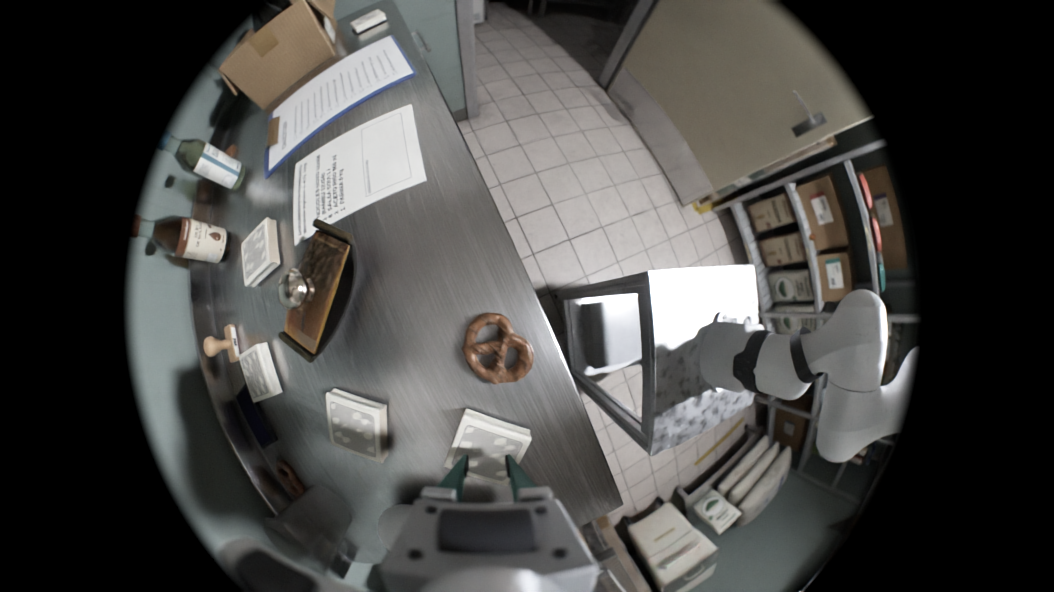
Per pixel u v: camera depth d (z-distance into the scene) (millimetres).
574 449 268
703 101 667
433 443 251
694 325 416
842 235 426
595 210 1184
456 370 254
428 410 251
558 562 57
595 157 1188
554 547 66
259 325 221
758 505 698
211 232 149
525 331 262
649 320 418
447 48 583
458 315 254
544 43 1162
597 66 1203
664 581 547
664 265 1227
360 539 232
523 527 72
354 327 241
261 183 215
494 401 258
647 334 432
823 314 633
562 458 267
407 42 238
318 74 214
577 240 1173
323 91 219
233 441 158
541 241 1155
